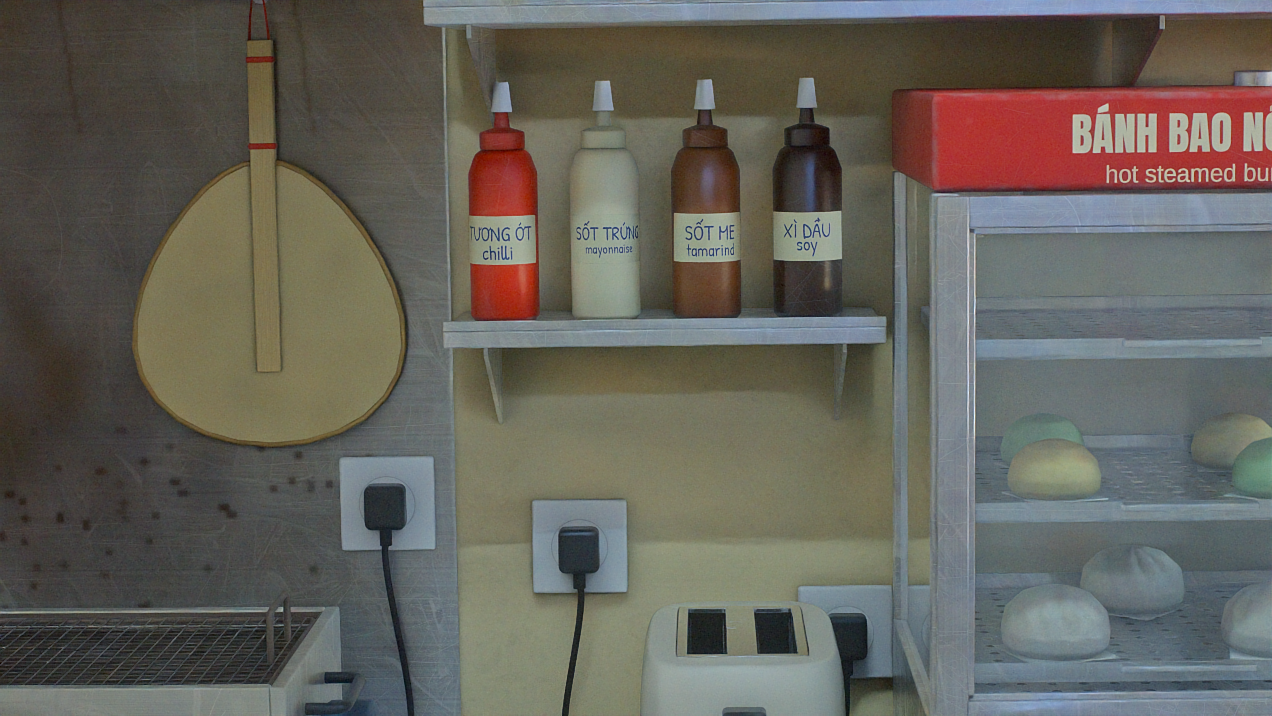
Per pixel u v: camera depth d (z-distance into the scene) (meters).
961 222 1.757
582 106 2.179
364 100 2.178
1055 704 1.796
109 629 2.105
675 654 1.971
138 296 2.190
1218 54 2.159
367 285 2.183
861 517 2.214
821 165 2.062
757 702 1.926
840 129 2.175
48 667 2.121
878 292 2.191
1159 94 1.758
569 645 2.235
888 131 2.174
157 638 2.115
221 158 2.187
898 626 2.149
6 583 2.238
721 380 2.204
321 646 2.019
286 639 2.022
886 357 2.197
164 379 2.198
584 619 2.232
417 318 2.200
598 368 2.205
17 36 2.179
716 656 1.961
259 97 2.162
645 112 2.178
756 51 2.169
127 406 2.215
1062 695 1.798
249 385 2.197
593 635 2.233
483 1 1.910
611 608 2.230
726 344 2.027
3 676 1.916
